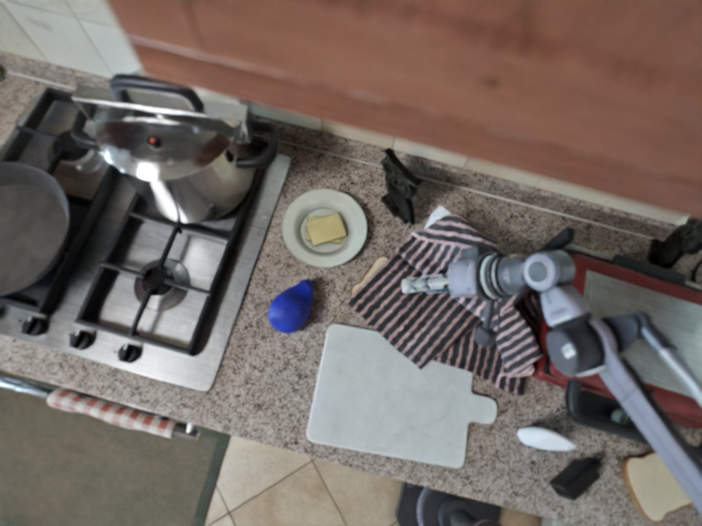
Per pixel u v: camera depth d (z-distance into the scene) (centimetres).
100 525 142.1
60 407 88.9
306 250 82.9
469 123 28.9
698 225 78.0
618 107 24.3
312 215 86.5
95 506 143.9
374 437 73.2
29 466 146.4
